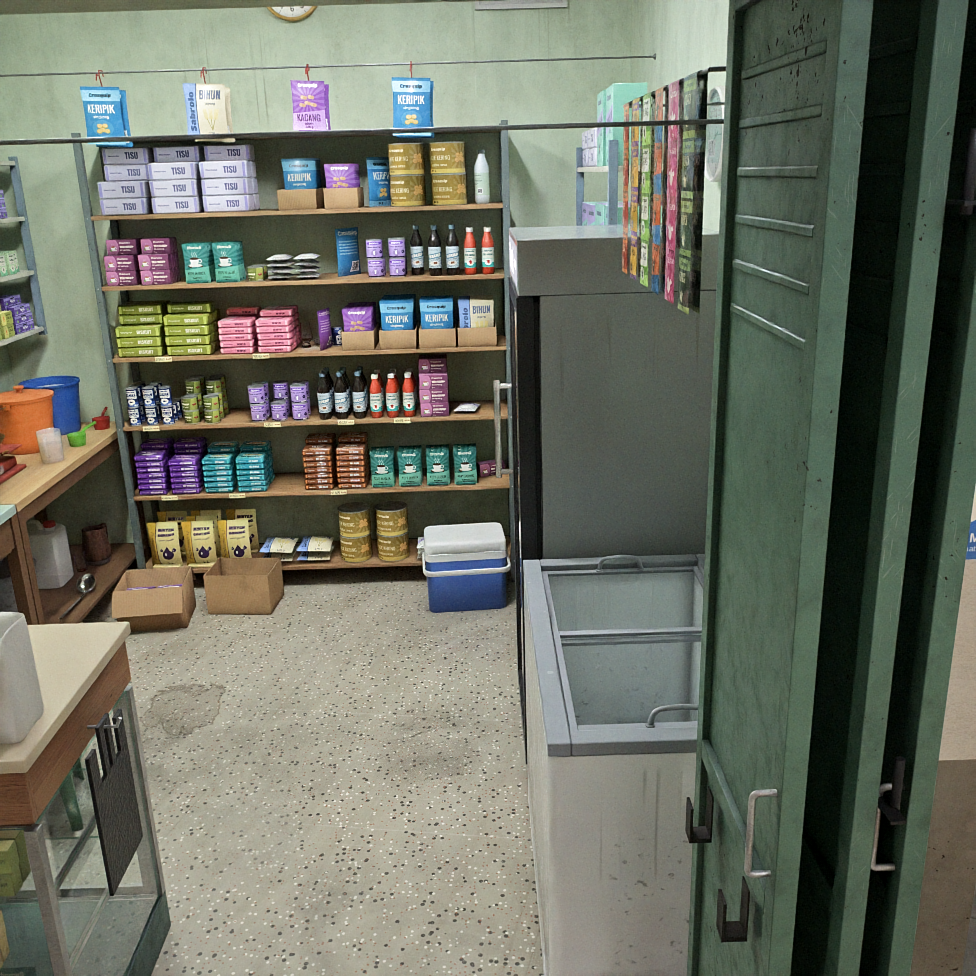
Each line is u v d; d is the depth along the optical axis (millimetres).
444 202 4224
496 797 3126
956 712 1608
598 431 2759
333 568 4991
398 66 4335
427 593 4660
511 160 4468
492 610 4459
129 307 4414
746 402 1311
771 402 1198
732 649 1429
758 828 1321
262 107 4377
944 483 1065
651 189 2153
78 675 2110
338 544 4981
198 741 3488
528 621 2586
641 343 2683
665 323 2667
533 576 2704
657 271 2014
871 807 1182
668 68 3540
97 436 4502
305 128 3813
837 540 1219
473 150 4452
